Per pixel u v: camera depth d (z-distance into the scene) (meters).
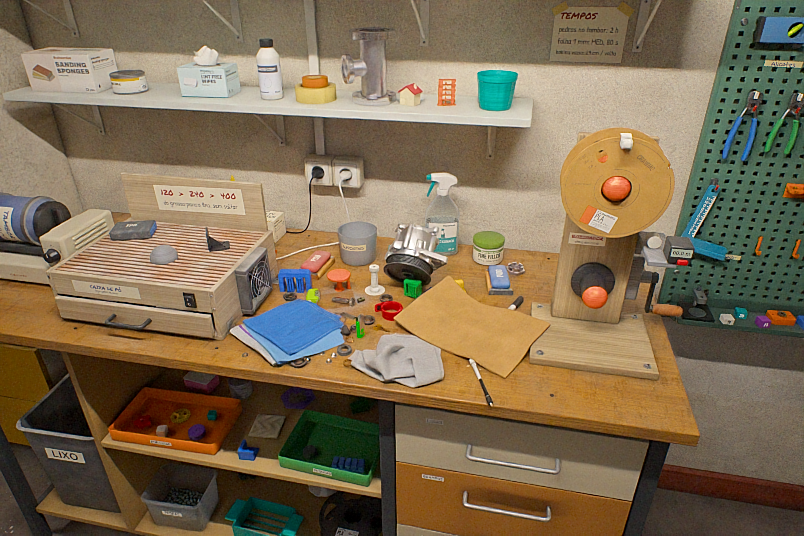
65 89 1.540
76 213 1.921
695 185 1.449
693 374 1.743
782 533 1.822
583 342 1.215
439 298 1.357
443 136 1.553
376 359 1.126
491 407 1.076
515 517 1.254
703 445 1.864
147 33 1.595
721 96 1.338
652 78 1.371
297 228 1.800
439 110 1.341
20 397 1.940
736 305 1.577
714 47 1.312
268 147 1.685
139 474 1.664
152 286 1.224
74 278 1.264
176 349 1.229
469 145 1.549
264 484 1.808
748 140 1.352
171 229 1.468
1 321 1.327
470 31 1.409
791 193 1.405
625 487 1.140
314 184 1.659
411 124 1.556
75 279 1.265
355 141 1.616
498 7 1.369
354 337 1.265
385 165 1.631
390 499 1.324
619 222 1.075
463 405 1.089
